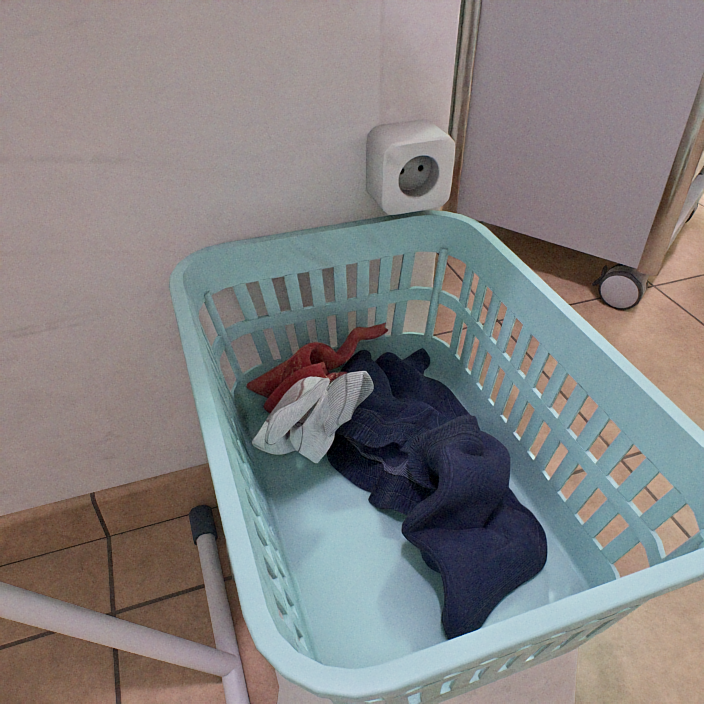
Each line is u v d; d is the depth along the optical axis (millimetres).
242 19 474
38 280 544
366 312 625
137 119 492
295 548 490
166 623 674
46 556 736
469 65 1037
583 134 993
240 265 560
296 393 467
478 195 1160
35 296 551
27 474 668
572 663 514
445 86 561
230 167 540
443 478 430
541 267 1227
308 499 526
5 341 568
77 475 692
